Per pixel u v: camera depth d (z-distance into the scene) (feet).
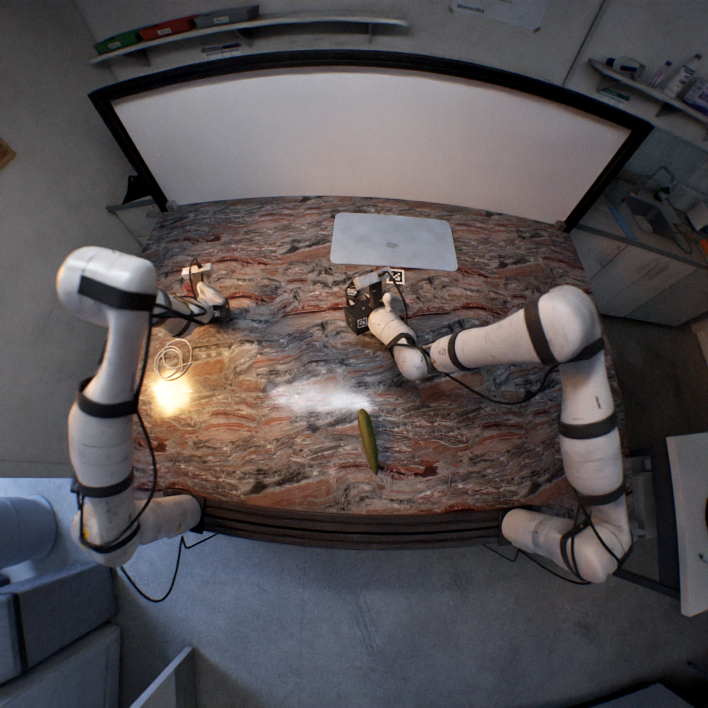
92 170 3.164
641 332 6.279
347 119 2.485
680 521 2.013
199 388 2.538
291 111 2.381
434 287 3.007
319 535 2.006
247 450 2.354
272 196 3.506
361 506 2.218
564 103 1.876
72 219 3.039
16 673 1.635
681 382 5.734
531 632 3.742
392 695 3.347
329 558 4.381
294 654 3.635
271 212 3.387
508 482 2.292
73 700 2.172
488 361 1.361
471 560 4.368
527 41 2.595
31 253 2.488
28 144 2.071
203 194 3.368
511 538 1.855
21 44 1.562
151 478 2.197
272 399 2.529
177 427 2.391
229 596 3.992
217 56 3.007
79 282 0.728
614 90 2.842
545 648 3.584
